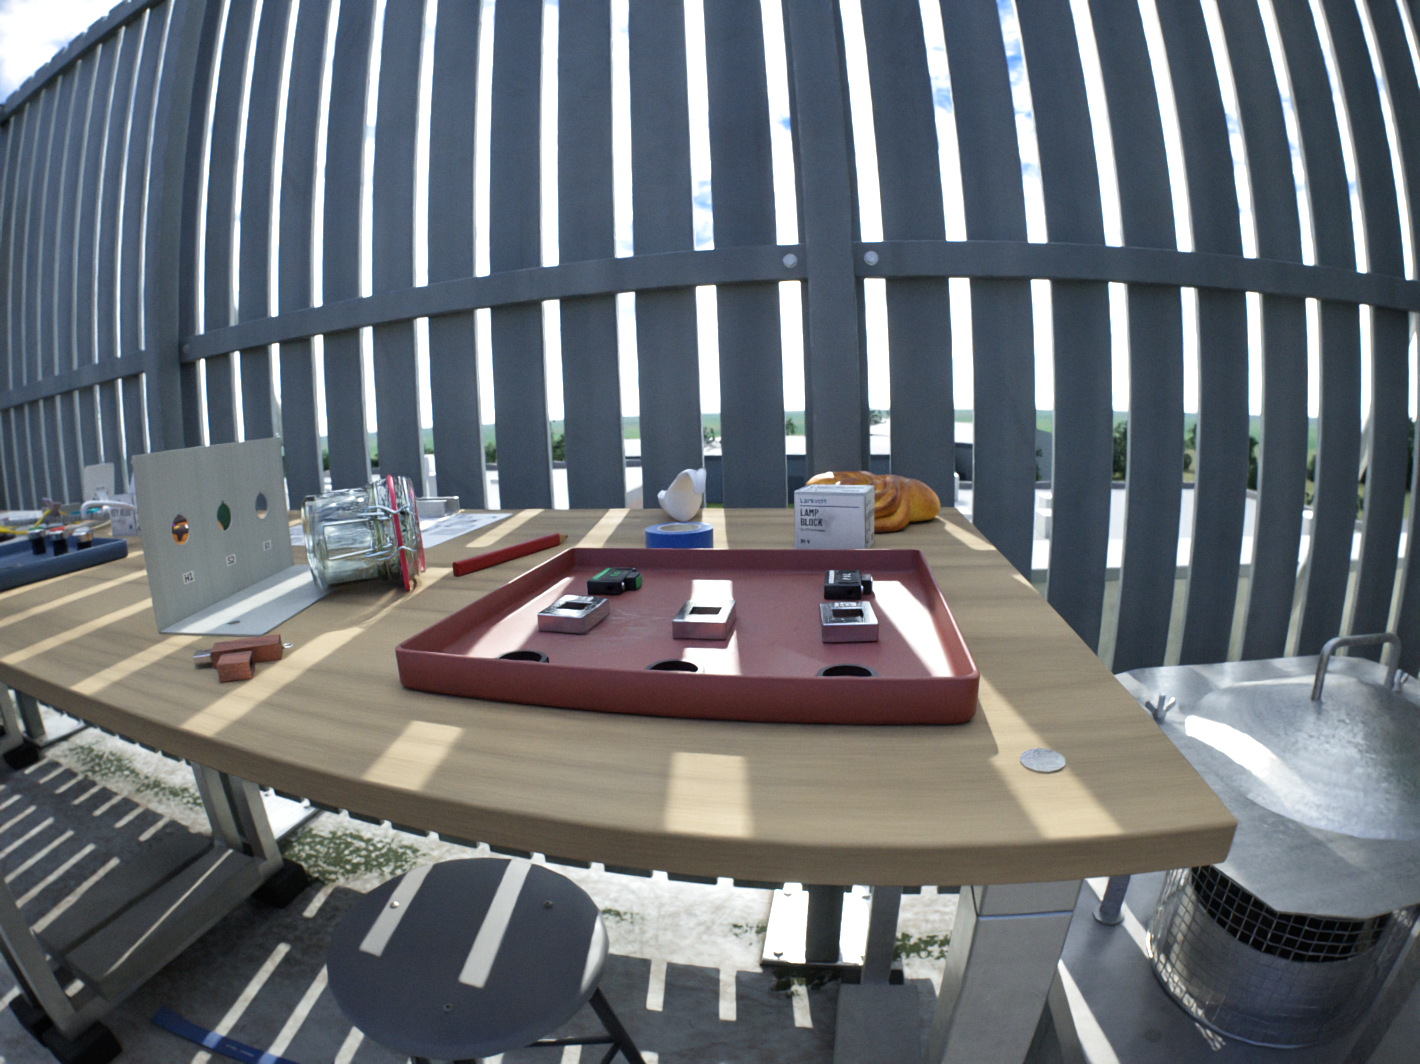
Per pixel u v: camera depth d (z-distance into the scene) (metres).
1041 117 0.807
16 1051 0.526
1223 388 0.808
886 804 0.209
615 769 0.242
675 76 0.906
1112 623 1.646
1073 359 0.856
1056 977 0.562
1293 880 0.312
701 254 0.914
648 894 1.213
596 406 1.011
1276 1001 0.388
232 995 0.818
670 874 1.117
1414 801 0.319
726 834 0.199
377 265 1.054
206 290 1.150
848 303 0.827
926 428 0.917
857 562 0.493
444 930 0.590
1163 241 0.797
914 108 0.845
